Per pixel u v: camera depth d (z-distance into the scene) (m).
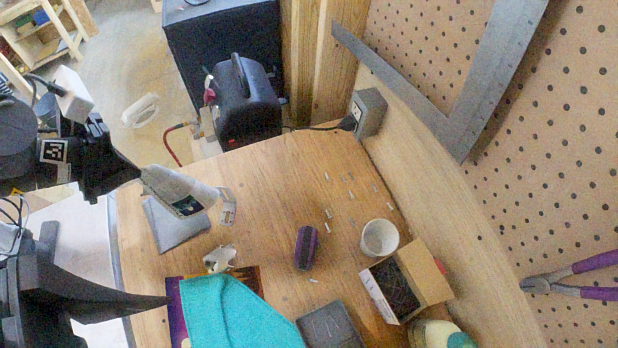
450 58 0.304
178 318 0.454
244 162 0.627
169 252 0.515
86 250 0.517
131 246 0.512
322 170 0.628
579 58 0.151
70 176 0.228
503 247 0.309
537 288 0.223
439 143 0.395
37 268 0.086
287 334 0.458
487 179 0.312
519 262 0.284
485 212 0.330
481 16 0.232
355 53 0.473
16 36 1.584
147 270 0.492
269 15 0.945
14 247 0.356
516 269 0.291
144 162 1.614
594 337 0.175
